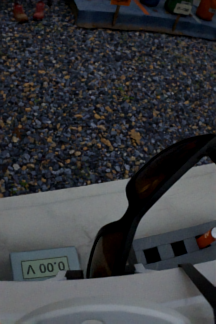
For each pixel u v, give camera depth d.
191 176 0.496
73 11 2.187
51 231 0.378
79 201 0.416
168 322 0.052
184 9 2.162
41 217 0.386
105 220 0.408
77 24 2.054
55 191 0.417
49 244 0.366
